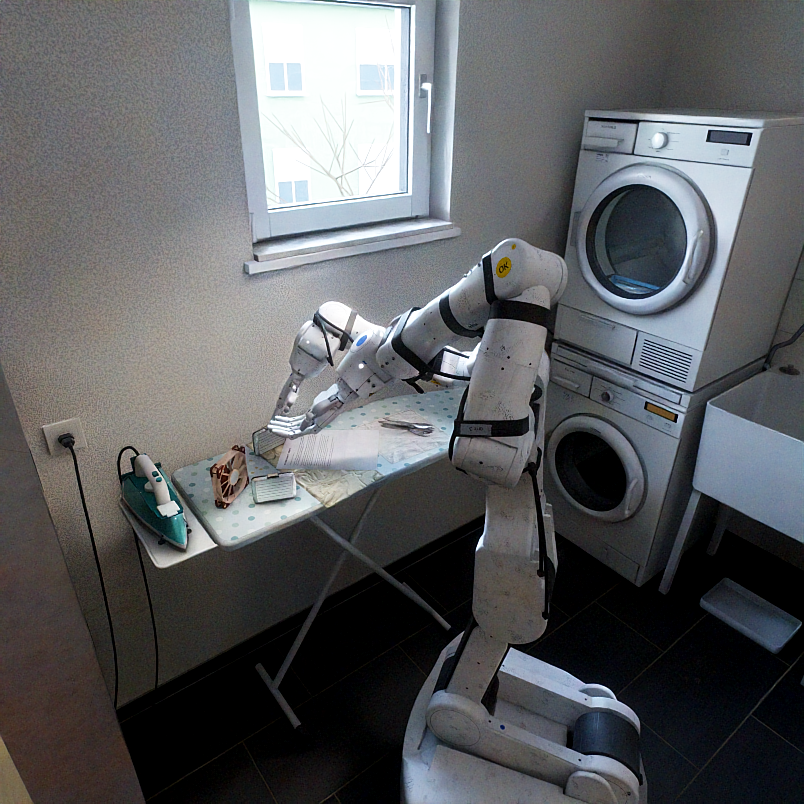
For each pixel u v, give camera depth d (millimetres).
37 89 1214
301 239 1770
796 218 2023
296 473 1664
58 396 1465
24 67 1189
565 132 2177
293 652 2032
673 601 2434
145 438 1644
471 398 896
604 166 2069
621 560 2502
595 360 2363
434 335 1018
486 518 1218
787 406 2252
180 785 1790
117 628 1825
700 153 1806
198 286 1571
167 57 1331
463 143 1917
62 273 1368
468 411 896
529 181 2161
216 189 1504
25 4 1154
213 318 1630
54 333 1406
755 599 2424
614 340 2229
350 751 1884
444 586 2495
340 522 2244
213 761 1853
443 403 2031
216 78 1407
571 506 2587
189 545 1434
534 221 2258
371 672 2133
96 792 247
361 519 1992
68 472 1551
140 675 1948
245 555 2023
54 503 1560
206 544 1437
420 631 2292
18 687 207
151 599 1860
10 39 1160
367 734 1933
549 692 1553
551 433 2603
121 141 1339
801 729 1960
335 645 2233
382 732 1939
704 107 2315
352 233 1842
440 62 1837
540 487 1228
